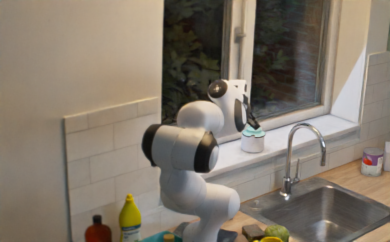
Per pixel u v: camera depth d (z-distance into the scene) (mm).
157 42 2337
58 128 2135
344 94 3438
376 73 3404
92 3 2088
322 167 3301
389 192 3168
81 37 2097
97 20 2122
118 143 2331
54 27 2011
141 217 2516
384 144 3669
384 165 3406
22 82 1984
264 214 2888
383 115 3572
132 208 2376
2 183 2031
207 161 1830
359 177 3298
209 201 2108
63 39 2049
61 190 2214
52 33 2012
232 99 2220
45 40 2001
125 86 2291
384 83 3487
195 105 1903
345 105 3450
